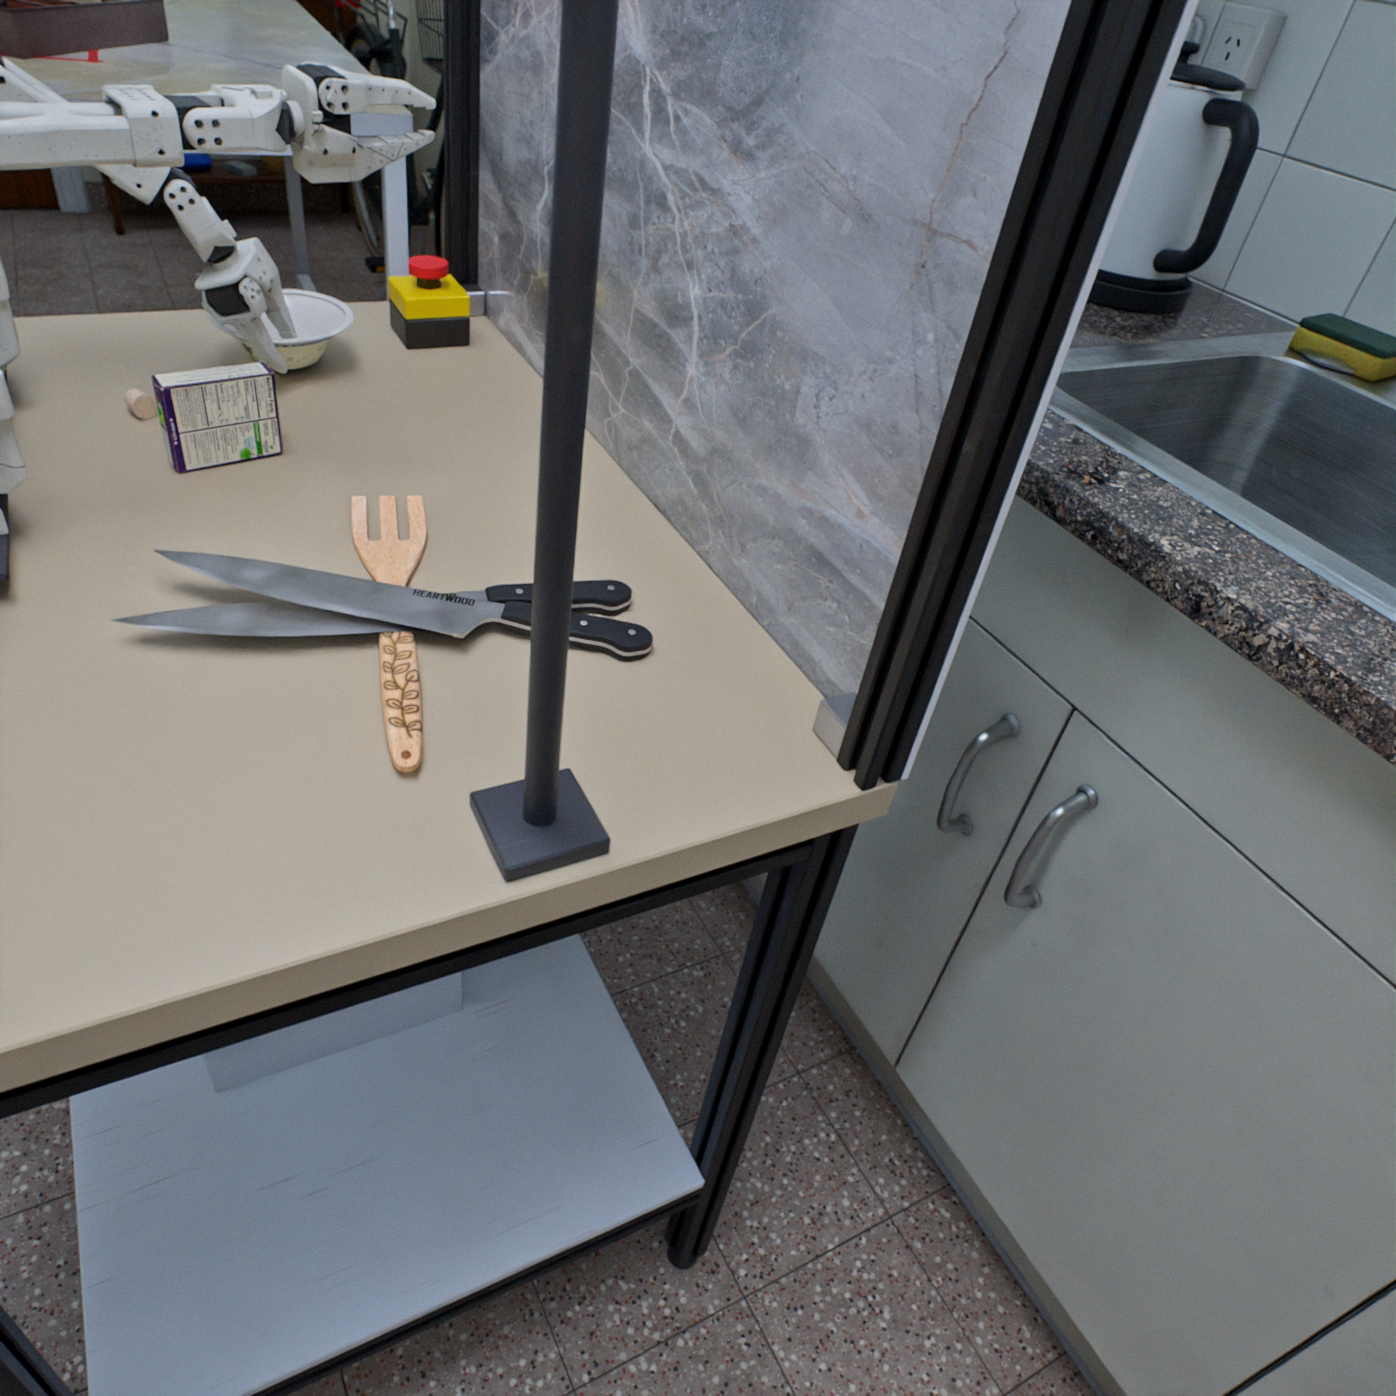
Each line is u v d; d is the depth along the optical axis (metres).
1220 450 1.079
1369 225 1.050
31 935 0.462
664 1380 1.006
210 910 0.486
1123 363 0.937
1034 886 0.884
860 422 0.589
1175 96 0.982
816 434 0.629
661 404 0.805
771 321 0.648
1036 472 0.737
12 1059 0.424
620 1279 1.074
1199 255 1.005
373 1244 0.861
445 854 0.533
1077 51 0.382
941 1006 1.042
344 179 0.685
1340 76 1.045
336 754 0.579
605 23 0.312
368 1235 0.866
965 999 1.004
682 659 0.691
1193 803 0.722
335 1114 0.944
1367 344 0.984
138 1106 0.925
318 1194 0.887
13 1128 1.109
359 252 3.532
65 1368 0.946
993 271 0.439
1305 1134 0.695
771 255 0.633
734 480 0.729
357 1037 0.992
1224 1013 0.735
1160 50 0.377
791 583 0.689
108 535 0.716
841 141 0.553
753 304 0.662
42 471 0.771
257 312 0.854
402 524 0.778
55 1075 0.465
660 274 0.765
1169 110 0.989
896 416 0.560
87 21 1.504
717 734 0.636
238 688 0.611
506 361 1.048
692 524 0.799
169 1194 0.869
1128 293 1.069
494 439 0.908
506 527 0.794
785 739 0.641
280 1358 0.787
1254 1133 0.732
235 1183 0.884
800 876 0.667
